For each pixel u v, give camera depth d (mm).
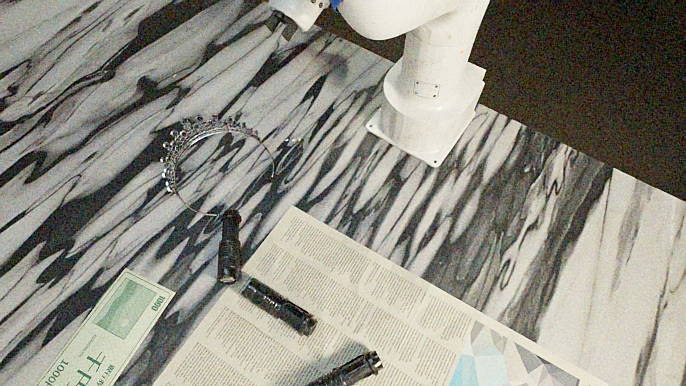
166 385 382
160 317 416
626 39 1827
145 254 453
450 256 454
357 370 369
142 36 659
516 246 461
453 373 388
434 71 421
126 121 560
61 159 524
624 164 1449
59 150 532
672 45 1806
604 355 398
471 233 469
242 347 400
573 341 405
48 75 609
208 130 542
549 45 1802
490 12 1931
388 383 383
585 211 486
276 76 610
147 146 536
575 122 1556
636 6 1962
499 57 1757
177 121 560
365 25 311
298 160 525
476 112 572
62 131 550
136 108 573
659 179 1415
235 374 387
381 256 453
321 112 570
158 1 711
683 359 396
